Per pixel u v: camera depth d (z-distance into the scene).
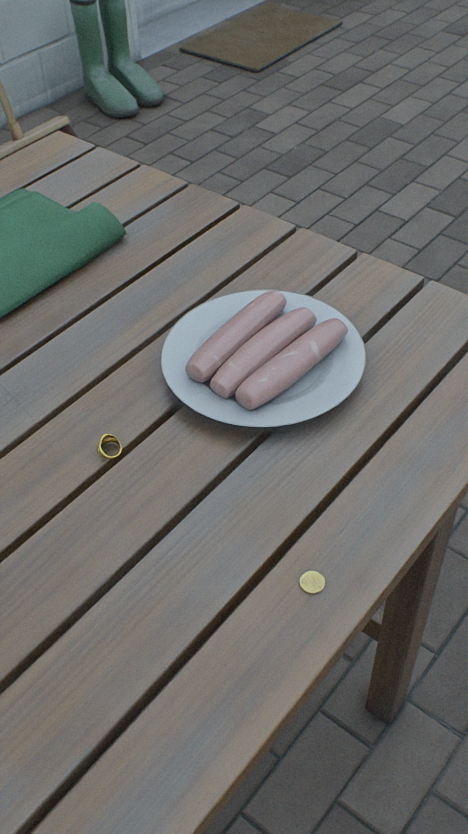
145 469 0.684
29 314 0.839
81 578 0.610
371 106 2.770
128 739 0.522
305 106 2.787
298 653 0.560
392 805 1.177
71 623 0.596
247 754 0.513
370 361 0.768
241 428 0.713
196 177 2.473
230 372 0.719
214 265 0.887
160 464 0.687
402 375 0.753
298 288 0.852
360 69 2.990
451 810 1.169
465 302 0.825
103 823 0.486
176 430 0.714
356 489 0.660
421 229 2.229
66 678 0.554
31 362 0.786
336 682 1.318
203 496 0.674
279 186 2.418
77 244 0.883
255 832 1.159
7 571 0.617
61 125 2.549
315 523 0.638
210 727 0.526
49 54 2.787
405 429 0.705
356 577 0.602
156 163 2.544
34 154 1.084
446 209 2.293
